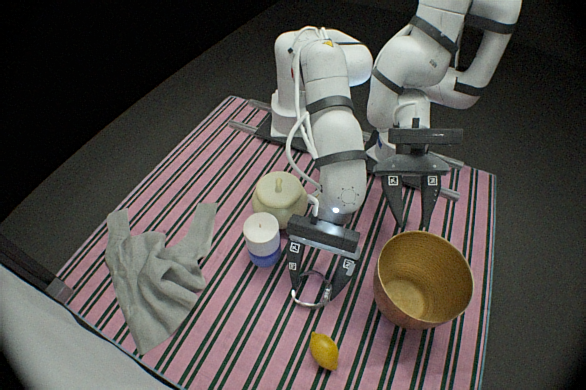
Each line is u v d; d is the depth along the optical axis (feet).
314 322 1.910
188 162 2.810
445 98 2.024
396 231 2.348
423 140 1.586
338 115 1.497
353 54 1.837
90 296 1.977
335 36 2.246
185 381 1.673
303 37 2.299
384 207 2.495
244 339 1.839
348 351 1.799
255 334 1.860
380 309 1.769
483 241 2.289
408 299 1.993
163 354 1.765
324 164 1.502
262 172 2.736
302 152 2.907
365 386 1.672
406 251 1.948
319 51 1.526
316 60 1.540
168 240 2.279
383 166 1.816
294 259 1.948
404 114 1.777
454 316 1.547
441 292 1.872
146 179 2.673
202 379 1.685
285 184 2.206
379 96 1.723
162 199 2.530
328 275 2.114
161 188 2.607
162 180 2.666
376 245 2.268
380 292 1.624
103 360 1.217
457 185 2.656
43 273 1.831
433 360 1.754
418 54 1.542
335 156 1.483
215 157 2.854
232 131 3.098
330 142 1.492
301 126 1.589
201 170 2.746
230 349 1.799
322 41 1.552
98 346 1.394
